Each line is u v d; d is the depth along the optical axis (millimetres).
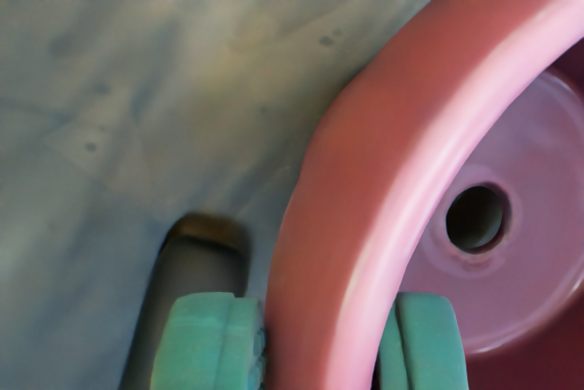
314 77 242
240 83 237
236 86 237
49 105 225
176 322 102
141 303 234
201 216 243
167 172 237
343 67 244
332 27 240
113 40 225
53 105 225
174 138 236
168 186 238
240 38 234
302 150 246
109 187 234
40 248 233
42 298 236
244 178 244
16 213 229
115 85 228
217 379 93
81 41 223
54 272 235
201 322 102
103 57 226
